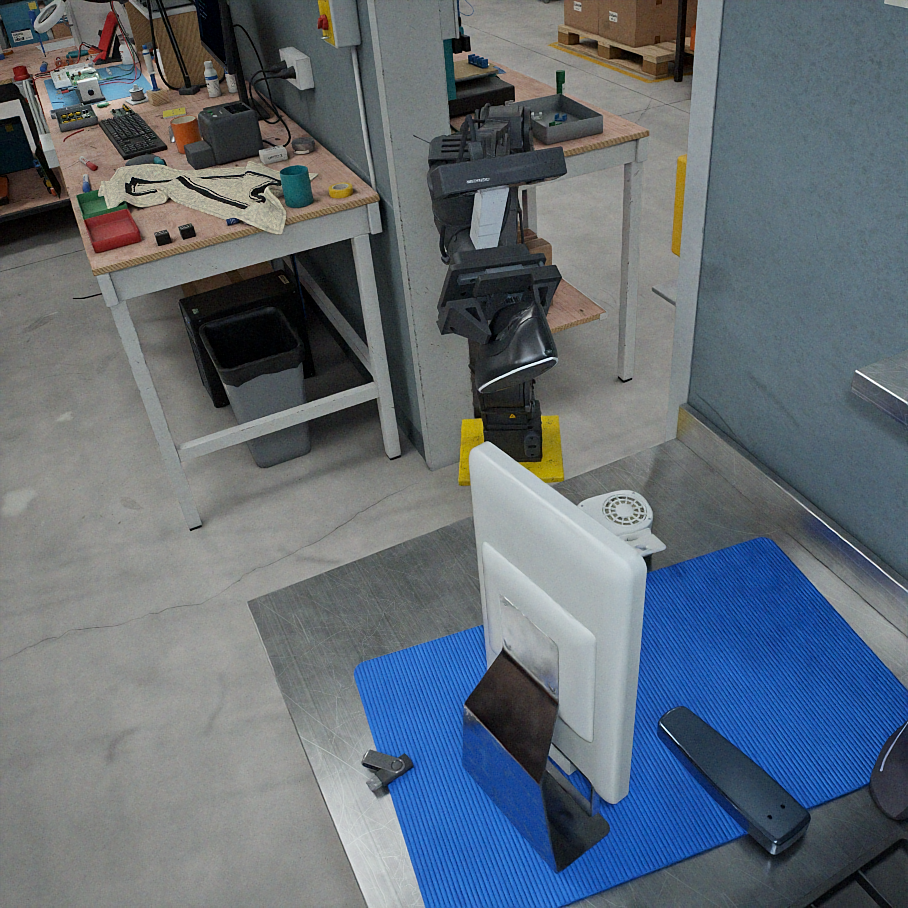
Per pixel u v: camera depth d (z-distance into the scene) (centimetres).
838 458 104.0
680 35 543.1
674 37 588.8
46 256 424.3
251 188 223.9
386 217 231.1
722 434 122.6
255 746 198.3
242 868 175.7
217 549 250.7
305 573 240.4
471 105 268.1
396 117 205.7
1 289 399.4
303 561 244.2
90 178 254.6
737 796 83.8
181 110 299.5
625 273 275.3
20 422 310.7
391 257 238.5
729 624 103.4
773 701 94.6
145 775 194.4
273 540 251.8
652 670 99.2
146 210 230.5
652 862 81.9
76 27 388.3
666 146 471.8
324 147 263.6
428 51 200.5
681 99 533.1
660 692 96.7
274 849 178.5
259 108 290.2
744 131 100.4
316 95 253.5
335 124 245.7
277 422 251.0
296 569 241.9
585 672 67.8
